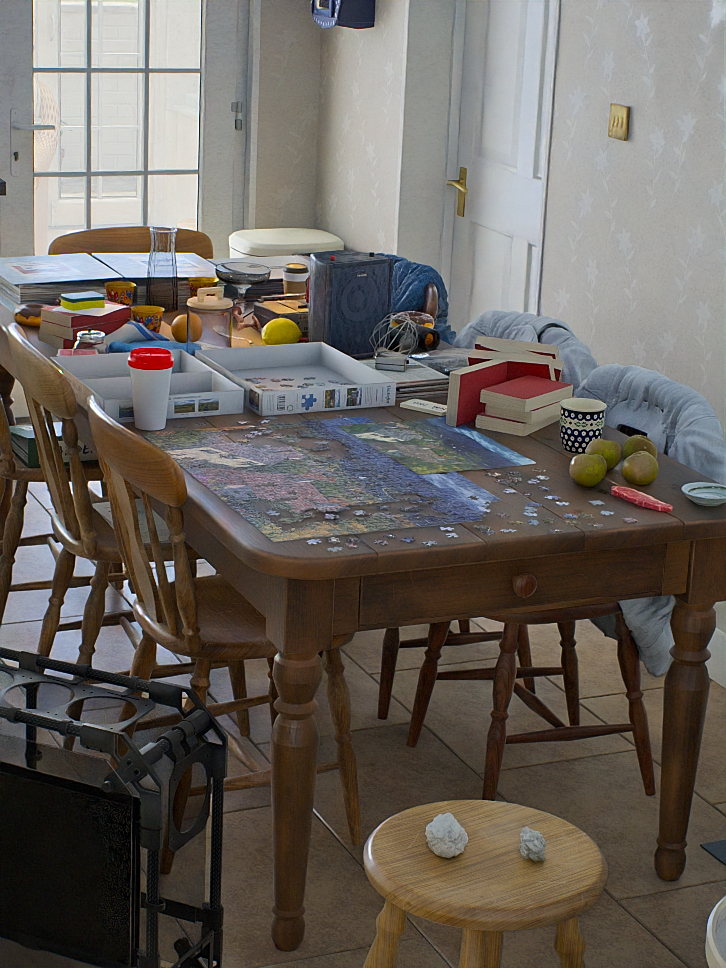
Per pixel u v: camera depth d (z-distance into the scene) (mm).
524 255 5973
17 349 4143
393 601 3415
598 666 4898
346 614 3388
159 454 3520
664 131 4886
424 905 2409
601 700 4696
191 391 4226
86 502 4131
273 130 6800
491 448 3931
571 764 4351
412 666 4845
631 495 3640
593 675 4841
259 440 3916
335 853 3912
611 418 4252
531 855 2506
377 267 4557
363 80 6485
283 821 3464
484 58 6133
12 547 4766
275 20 6693
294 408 4112
